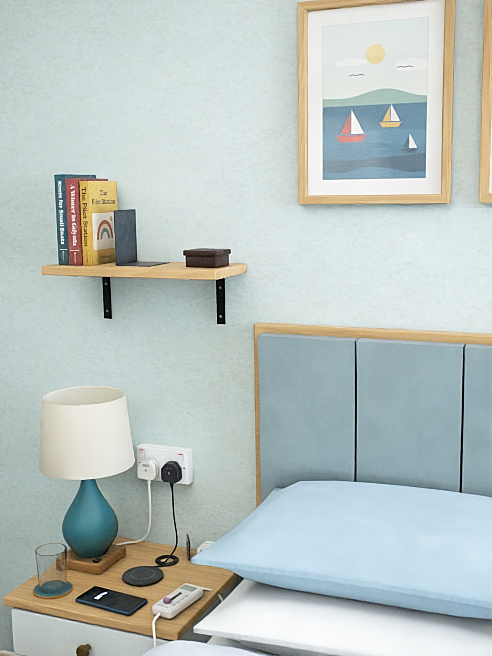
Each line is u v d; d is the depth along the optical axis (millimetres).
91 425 1991
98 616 1872
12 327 2347
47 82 2185
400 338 1897
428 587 1471
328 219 1959
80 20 2122
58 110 2186
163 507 2250
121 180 2148
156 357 2188
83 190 2012
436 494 1747
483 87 1763
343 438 1945
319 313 2003
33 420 2368
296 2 1910
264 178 2003
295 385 1969
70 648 1917
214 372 2131
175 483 2225
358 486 1815
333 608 1592
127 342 2214
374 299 1947
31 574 2456
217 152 2038
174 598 1895
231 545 1647
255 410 2060
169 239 2122
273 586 1684
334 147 1913
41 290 2291
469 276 1859
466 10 1778
